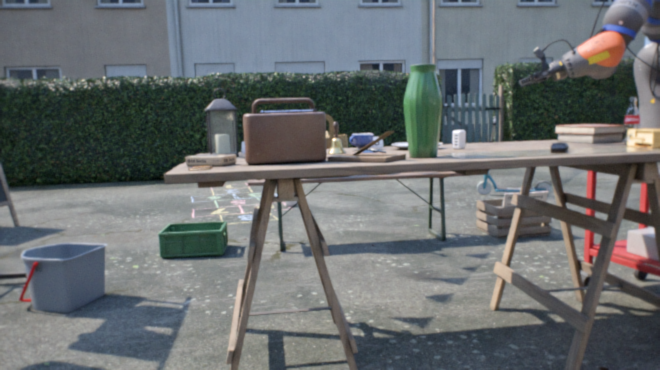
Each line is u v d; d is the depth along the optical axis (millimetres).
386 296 2513
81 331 2204
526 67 8038
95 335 2158
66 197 6118
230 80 7491
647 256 2263
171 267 3111
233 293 2621
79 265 2448
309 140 1563
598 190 5471
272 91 7559
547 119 8175
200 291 2666
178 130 7454
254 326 2202
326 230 3975
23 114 7142
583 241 3425
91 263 2529
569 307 1772
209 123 1852
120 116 7313
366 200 5281
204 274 2953
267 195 1495
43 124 7189
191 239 3302
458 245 3419
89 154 7313
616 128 2051
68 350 2024
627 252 2362
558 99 8144
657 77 2229
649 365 1773
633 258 2272
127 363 1902
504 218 3563
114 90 7261
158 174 7513
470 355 1884
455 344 1976
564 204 2264
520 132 8122
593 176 2444
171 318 2317
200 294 2621
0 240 3968
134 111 7311
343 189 6094
